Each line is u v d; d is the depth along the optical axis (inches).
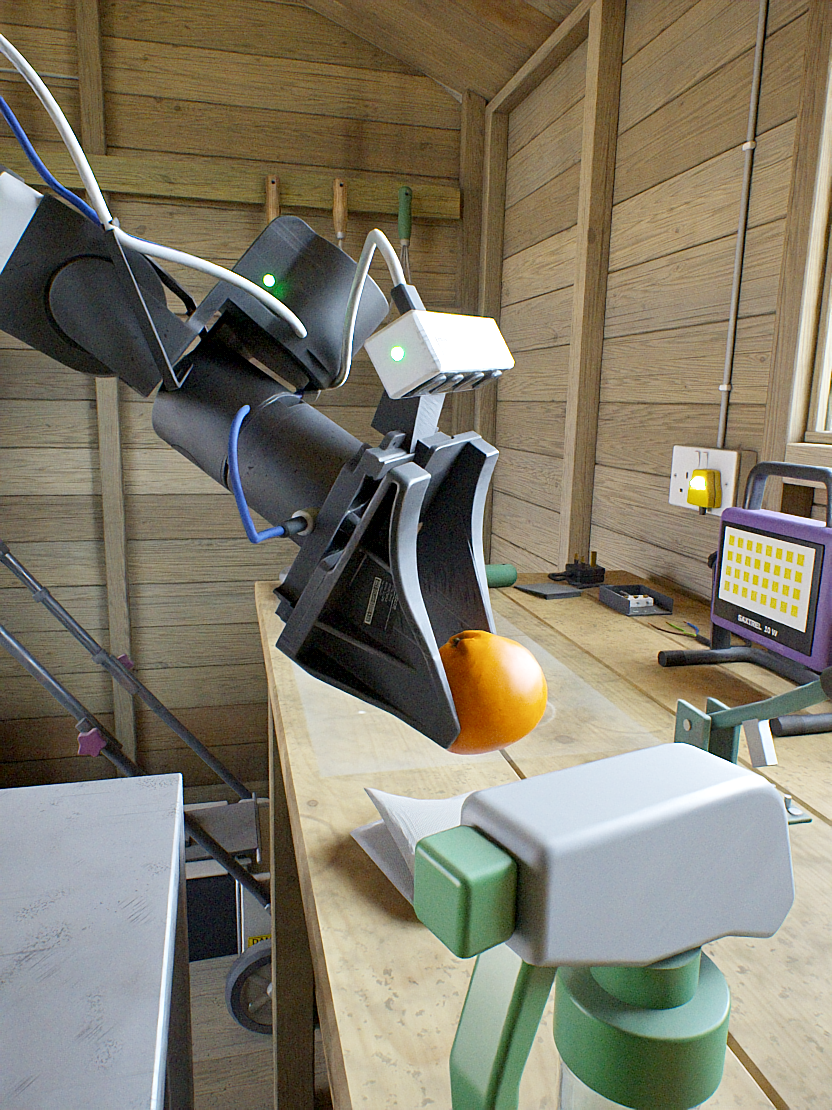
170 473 74.17
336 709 25.92
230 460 12.95
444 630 15.68
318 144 71.61
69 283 12.46
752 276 39.40
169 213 69.83
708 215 42.85
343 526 13.39
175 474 74.29
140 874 17.34
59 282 12.41
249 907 54.61
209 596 77.29
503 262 74.05
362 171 72.99
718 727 21.06
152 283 13.10
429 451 13.35
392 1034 12.68
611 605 39.83
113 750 49.41
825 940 15.18
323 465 13.59
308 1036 46.75
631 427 51.46
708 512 41.42
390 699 13.47
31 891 16.66
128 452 72.92
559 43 57.22
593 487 56.98
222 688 79.41
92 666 75.96
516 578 43.49
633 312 50.86
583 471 56.52
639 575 50.96
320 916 15.53
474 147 73.21
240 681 79.71
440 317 12.06
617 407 53.23
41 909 16.09
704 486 40.22
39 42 65.06
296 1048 46.72
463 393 77.54
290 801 20.54
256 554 77.59
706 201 43.00
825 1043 12.71
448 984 13.80
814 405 34.31
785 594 26.32
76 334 12.63
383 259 74.94
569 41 56.87
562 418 61.92
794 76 36.23
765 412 36.08
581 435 55.94
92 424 71.72
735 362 40.86
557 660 31.42
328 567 12.50
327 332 14.47
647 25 48.44
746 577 28.28
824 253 33.41
